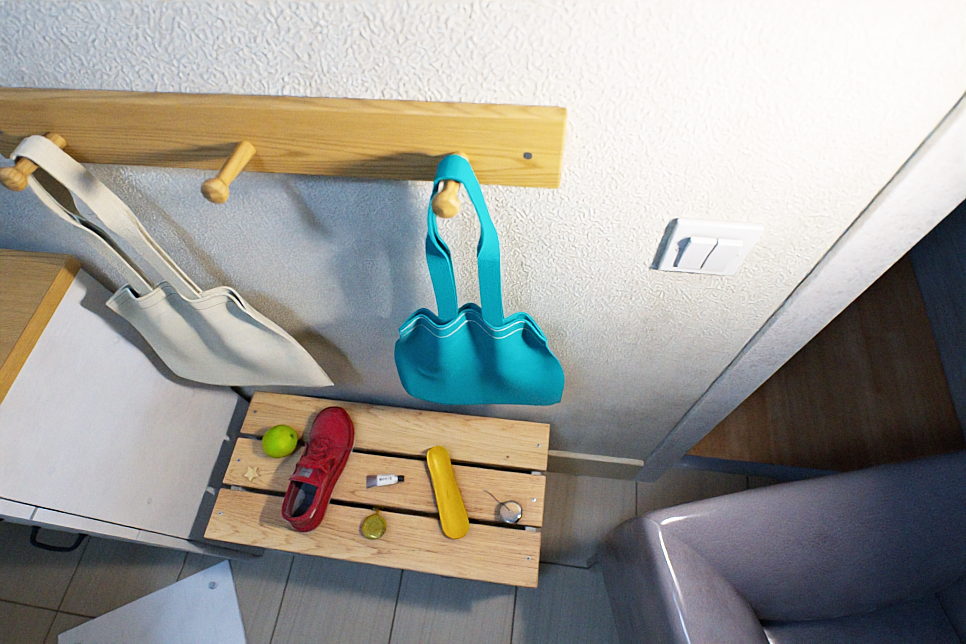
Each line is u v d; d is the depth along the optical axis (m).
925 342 1.618
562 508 1.454
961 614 0.836
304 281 0.763
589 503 1.456
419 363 0.788
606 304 0.707
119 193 0.635
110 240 0.637
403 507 1.045
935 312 1.618
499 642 1.310
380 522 1.017
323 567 1.418
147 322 0.815
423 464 1.082
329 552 1.012
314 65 0.440
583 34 0.385
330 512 1.048
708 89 0.410
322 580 1.403
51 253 0.756
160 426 0.992
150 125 0.502
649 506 1.442
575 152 0.485
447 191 0.443
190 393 1.072
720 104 0.420
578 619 1.324
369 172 0.520
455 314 0.660
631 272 0.636
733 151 0.458
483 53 0.410
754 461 1.481
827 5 0.344
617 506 1.448
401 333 0.705
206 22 0.417
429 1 0.379
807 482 0.763
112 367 0.864
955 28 0.344
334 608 1.369
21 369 0.708
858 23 0.351
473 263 0.665
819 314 0.636
